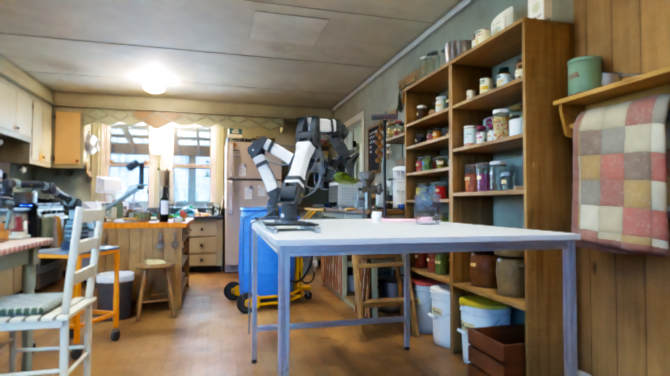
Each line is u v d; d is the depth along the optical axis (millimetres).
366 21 3565
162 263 3653
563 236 1464
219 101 6373
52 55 4405
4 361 2611
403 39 3955
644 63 1845
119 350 2809
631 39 1904
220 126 6668
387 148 4485
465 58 2697
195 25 3653
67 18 3519
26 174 5786
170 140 6550
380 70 4793
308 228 1629
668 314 1736
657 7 1792
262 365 2555
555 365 2128
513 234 1454
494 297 2350
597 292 2061
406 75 4199
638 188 1701
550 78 2169
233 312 3790
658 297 1776
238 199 5907
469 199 2809
